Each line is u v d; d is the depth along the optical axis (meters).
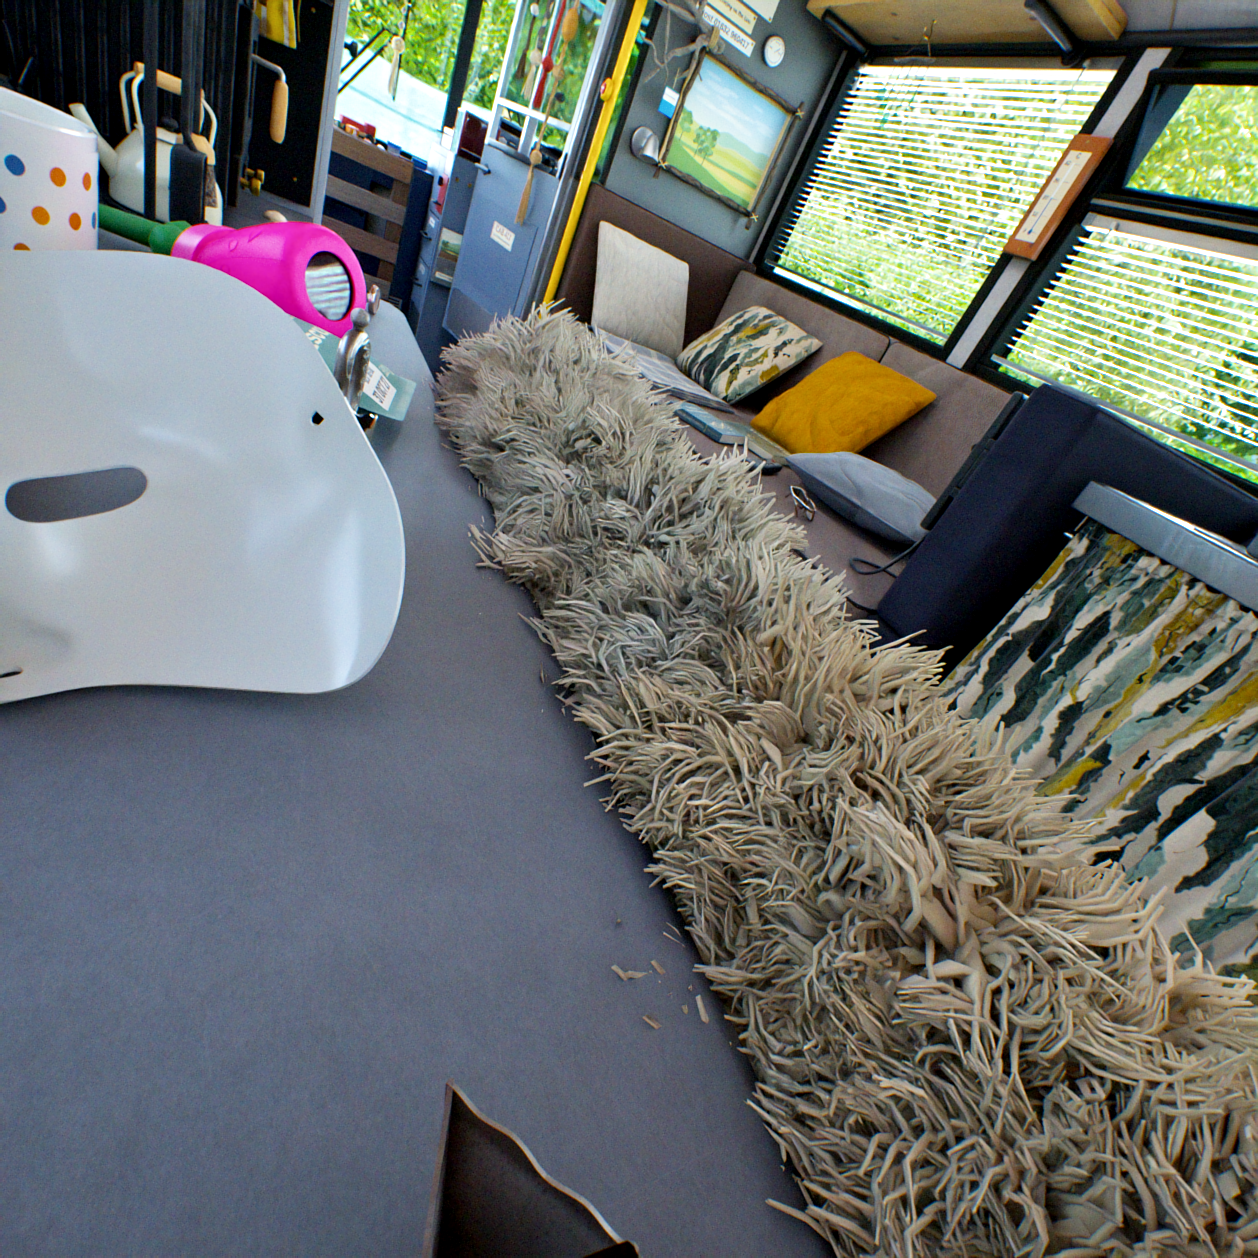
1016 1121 0.149
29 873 0.151
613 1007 0.180
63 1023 0.132
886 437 1.874
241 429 0.220
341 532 0.228
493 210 2.566
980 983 0.169
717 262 2.495
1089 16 1.487
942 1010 0.164
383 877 0.184
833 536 1.364
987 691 0.996
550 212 2.320
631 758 0.248
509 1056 0.160
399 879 0.186
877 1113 0.161
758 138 2.350
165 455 0.214
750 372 2.109
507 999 0.171
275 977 0.154
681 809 0.222
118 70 1.052
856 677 0.257
